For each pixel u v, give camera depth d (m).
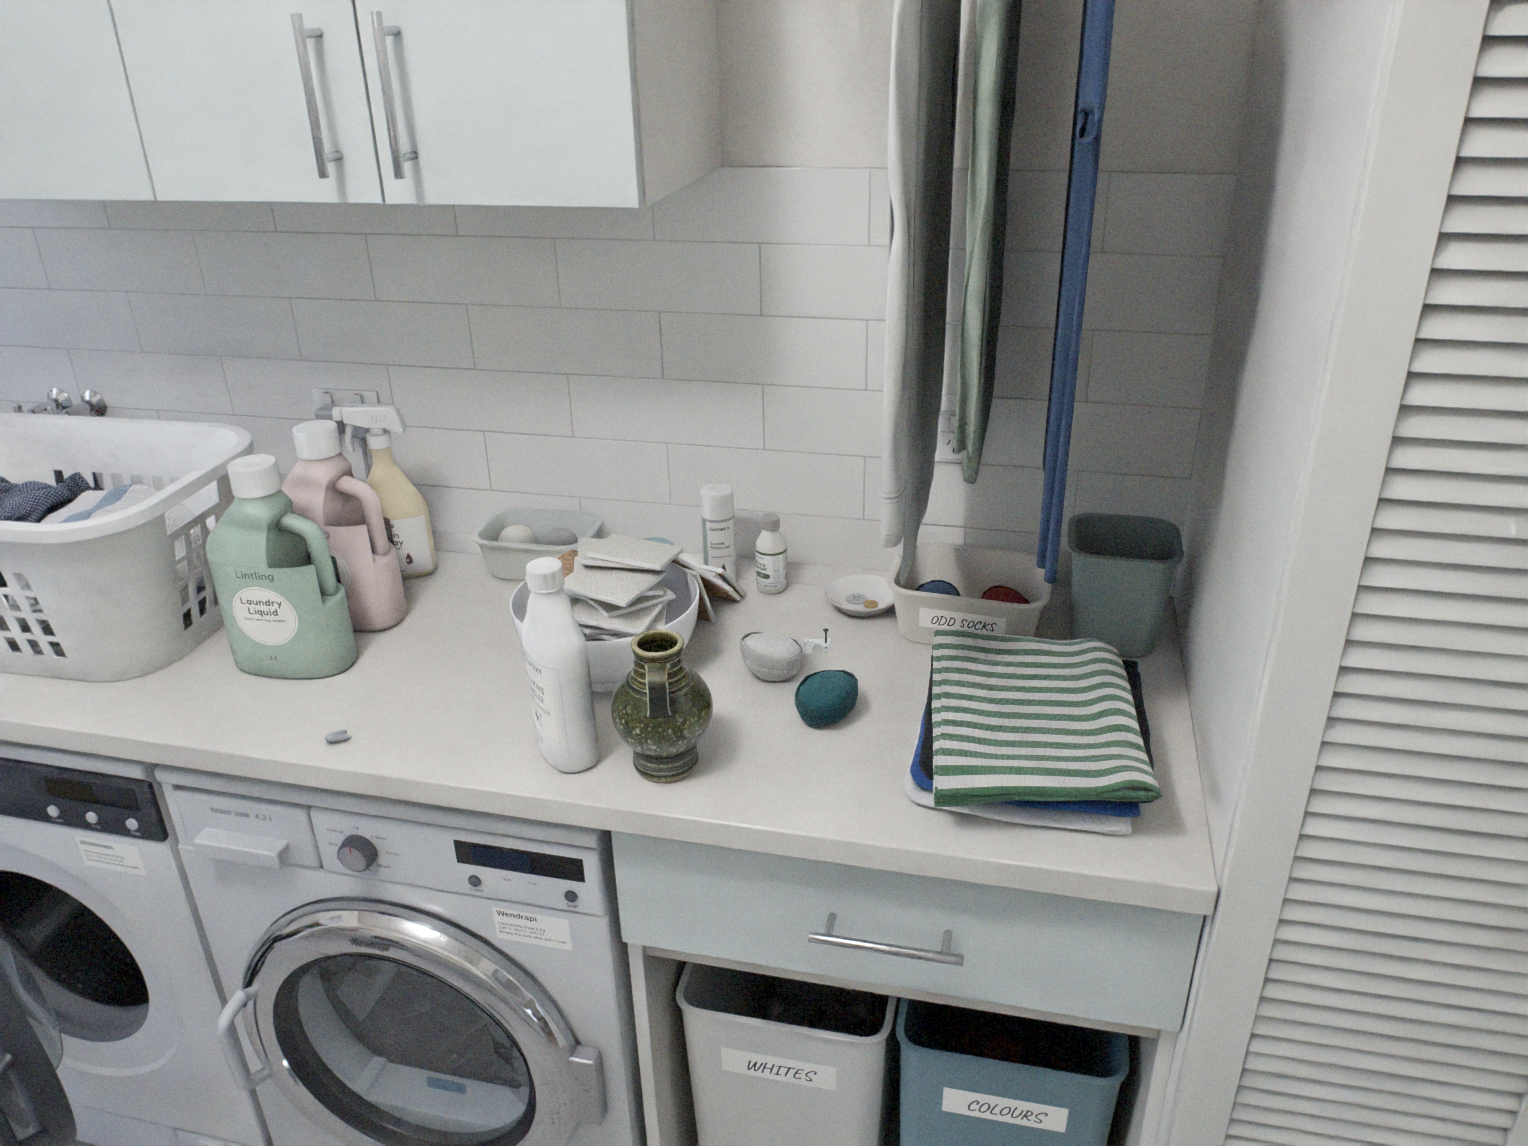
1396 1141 1.211
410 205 1.684
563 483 1.830
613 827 1.282
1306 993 1.156
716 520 1.669
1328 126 0.949
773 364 1.661
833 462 1.706
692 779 1.310
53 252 1.864
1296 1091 1.212
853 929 1.306
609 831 1.376
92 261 1.854
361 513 1.625
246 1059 1.702
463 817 1.373
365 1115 1.650
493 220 1.664
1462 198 0.826
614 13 1.182
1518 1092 1.147
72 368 1.957
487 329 1.743
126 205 1.794
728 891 1.325
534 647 1.264
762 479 1.745
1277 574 1.000
